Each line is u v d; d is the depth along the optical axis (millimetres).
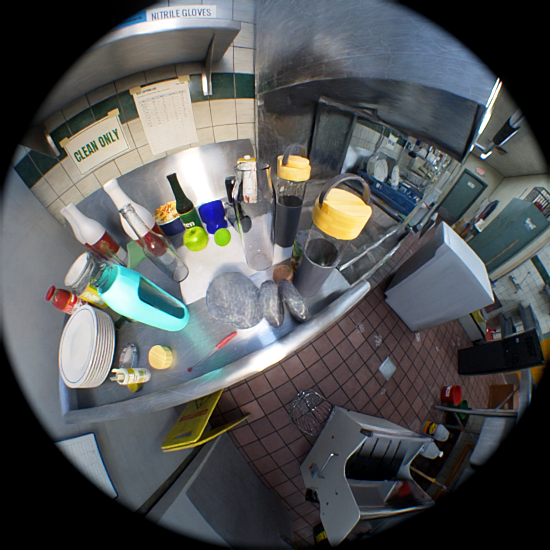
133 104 151
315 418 648
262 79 237
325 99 232
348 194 153
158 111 222
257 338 271
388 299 1185
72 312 147
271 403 718
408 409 568
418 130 264
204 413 389
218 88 260
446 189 2697
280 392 771
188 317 274
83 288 175
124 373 138
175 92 202
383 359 887
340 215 128
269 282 277
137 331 235
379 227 735
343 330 1061
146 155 310
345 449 329
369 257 577
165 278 334
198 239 348
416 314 927
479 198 1687
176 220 399
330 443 434
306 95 333
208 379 170
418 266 838
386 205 704
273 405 710
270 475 351
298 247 297
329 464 301
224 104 322
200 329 269
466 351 649
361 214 127
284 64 157
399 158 1094
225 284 234
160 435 240
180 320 239
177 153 378
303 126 486
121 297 115
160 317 185
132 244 391
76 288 178
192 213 358
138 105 164
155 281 324
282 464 416
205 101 281
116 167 258
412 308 956
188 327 267
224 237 374
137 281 143
